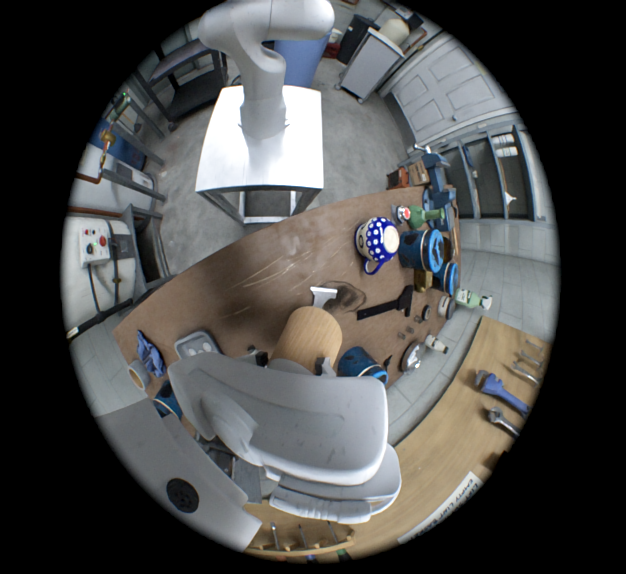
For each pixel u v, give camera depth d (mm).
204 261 240
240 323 278
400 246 351
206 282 247
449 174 936
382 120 1200
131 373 142
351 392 76
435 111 632
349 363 324
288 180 381
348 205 307
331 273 318
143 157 465
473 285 617
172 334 229
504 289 341
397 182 1164
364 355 327
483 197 611
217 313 261
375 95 1114
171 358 231
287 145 361
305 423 58
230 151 315
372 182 1270
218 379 88
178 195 799
